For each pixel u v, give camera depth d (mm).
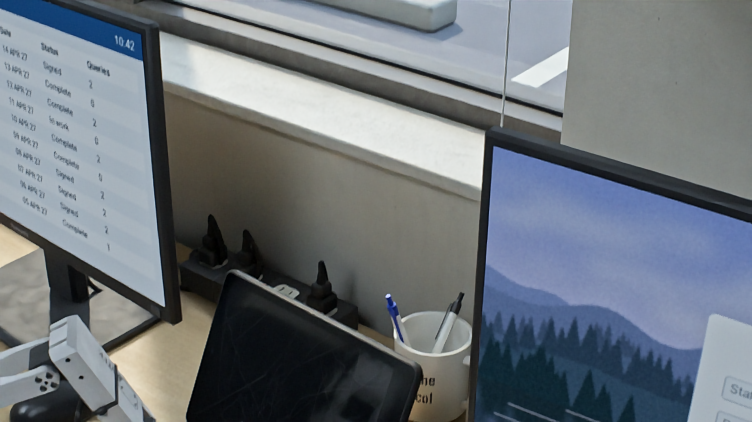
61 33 1109
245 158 1445
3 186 1305
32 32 1144
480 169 1244
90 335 971
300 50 1463
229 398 1159
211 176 1500
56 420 1194
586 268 833
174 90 1443
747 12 974
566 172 810
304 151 1377
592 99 1108
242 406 1149
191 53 1525
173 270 1147
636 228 796
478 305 906
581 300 847
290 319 1118
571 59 1105
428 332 1256
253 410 1140
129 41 1041
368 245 1373
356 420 1067
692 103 1043
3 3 1161
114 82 1080
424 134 1317
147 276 1168
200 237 1564
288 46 1475
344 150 1305
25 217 1296
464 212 1263
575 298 850
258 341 1140
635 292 817
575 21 1085
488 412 947
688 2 1005
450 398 1208
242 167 1456
